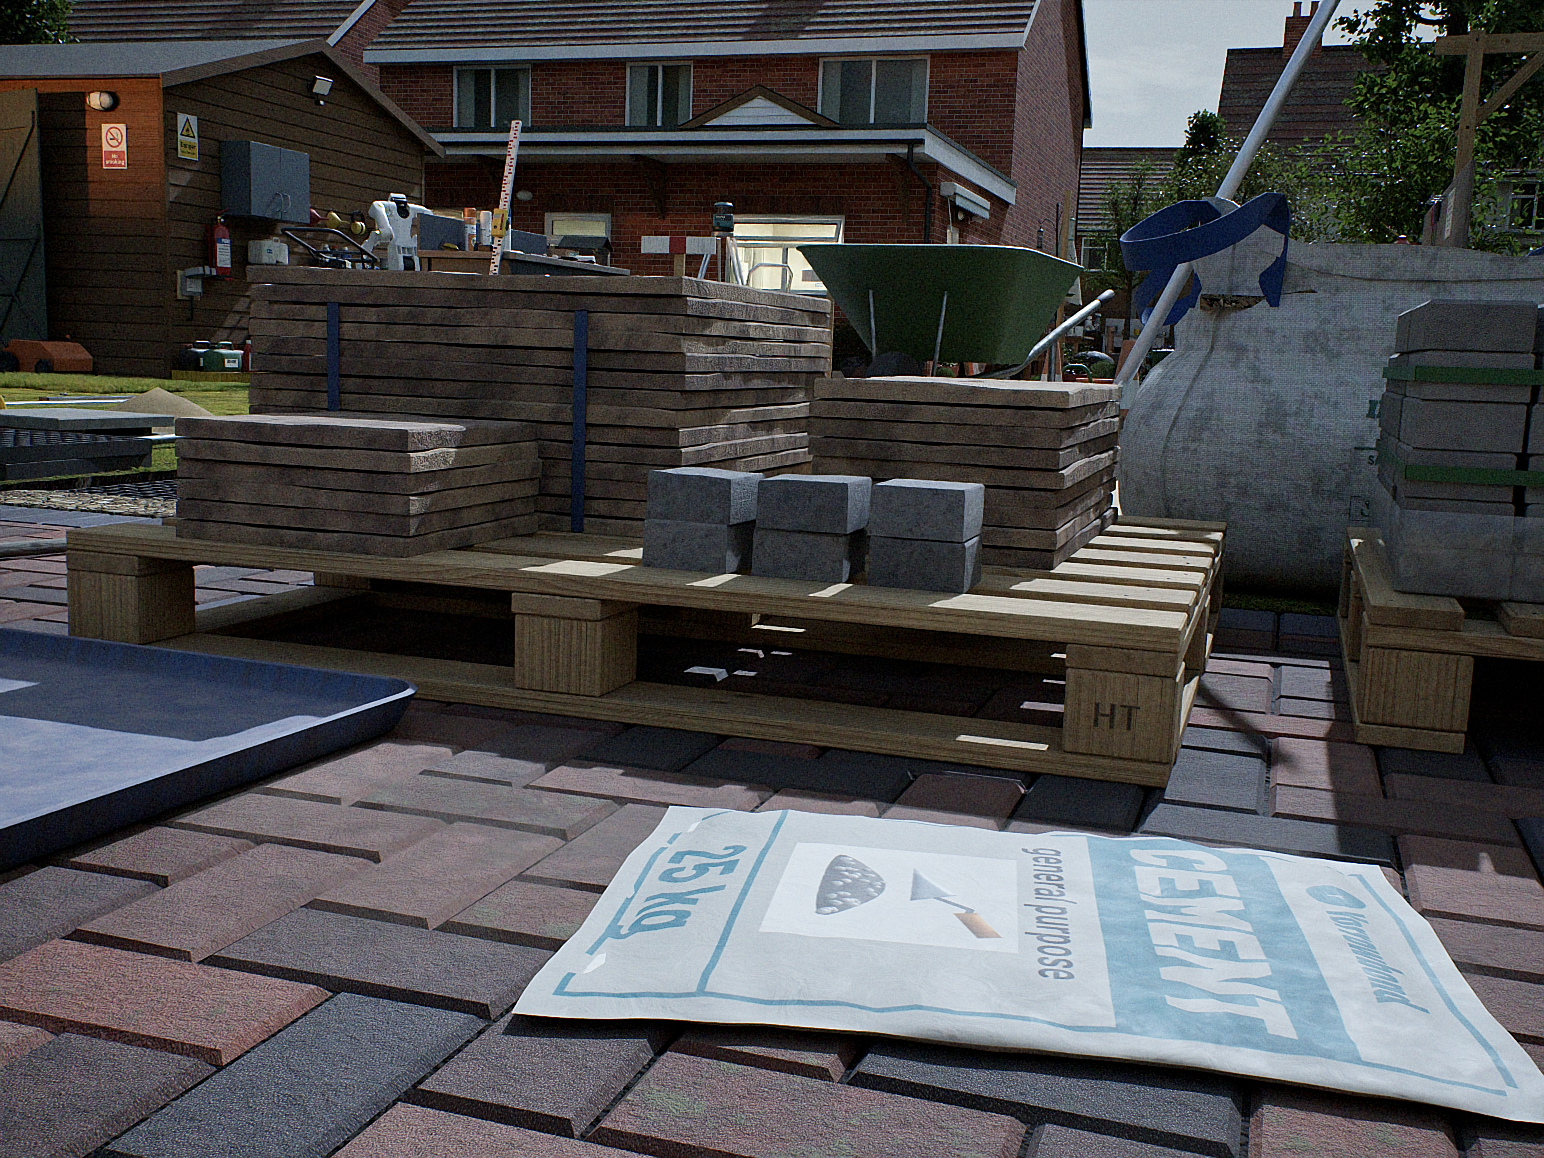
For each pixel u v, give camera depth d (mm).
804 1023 835
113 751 1316
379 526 1598
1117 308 24392
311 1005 870
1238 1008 853
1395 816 1304
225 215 11344
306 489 1619
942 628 1400
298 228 9994
